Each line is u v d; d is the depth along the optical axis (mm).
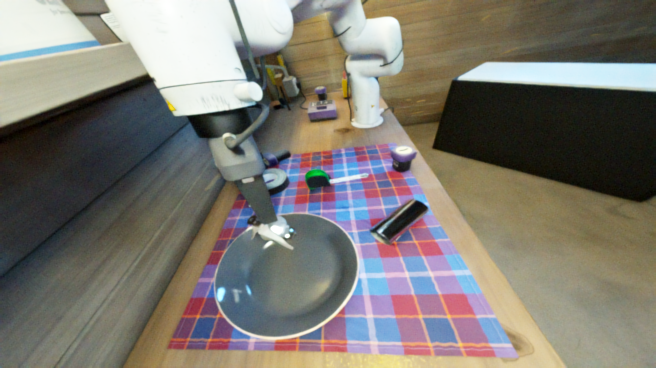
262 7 186
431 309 327
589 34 1634
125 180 391
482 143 1586
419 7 1502
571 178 1355
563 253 1066
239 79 189
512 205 1333
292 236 329
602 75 1075
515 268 1047
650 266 965
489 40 1671
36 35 185
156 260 423
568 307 897
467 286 344
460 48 1719
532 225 1208
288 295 370
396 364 285
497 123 1418
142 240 403
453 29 1611
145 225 413
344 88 1069
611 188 1252
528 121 1292
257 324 312
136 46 154
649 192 1155
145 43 149
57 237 291
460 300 330
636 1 1472
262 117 180
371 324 324
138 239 396
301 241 453
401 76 1906
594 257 1030
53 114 309
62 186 305
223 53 167
